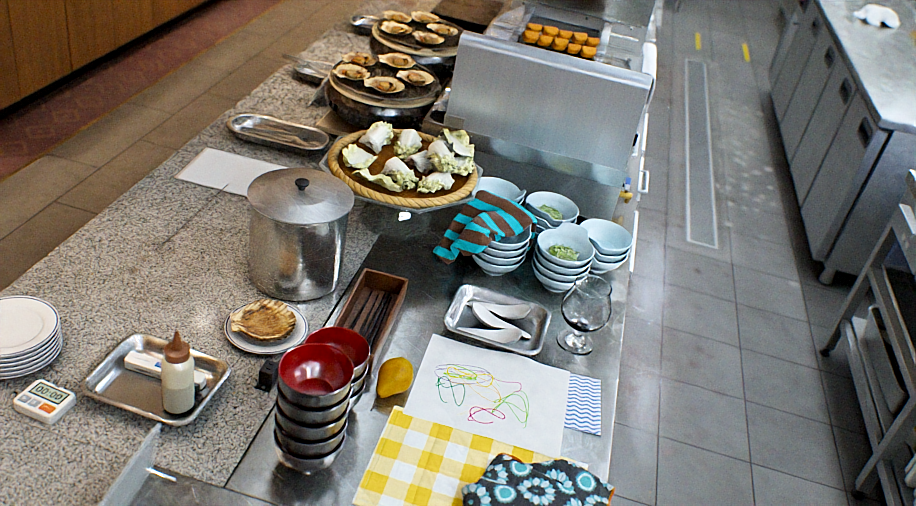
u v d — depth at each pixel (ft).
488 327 5.623
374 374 5.067
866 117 10.932
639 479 8.087
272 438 4.521
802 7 16.326
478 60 6.433
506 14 9.008
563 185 6.862
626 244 6.360
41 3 11.662
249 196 5.295
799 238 12.748
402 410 4.846
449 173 6.170
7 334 4.600
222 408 4.643
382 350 5.261
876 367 9.105
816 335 10.633
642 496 7.913
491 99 6.574
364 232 6.358
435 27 8.837
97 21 13.054
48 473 4.110
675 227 12.408
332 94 7.413
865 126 10.870
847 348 9.550
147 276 5.504
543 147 6.676
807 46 15.087
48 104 12.492
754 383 9.613
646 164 14.080
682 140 15.182
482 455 4.646
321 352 4.237
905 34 13.911
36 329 4.668
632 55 9.018
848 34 13.312
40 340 4.572
